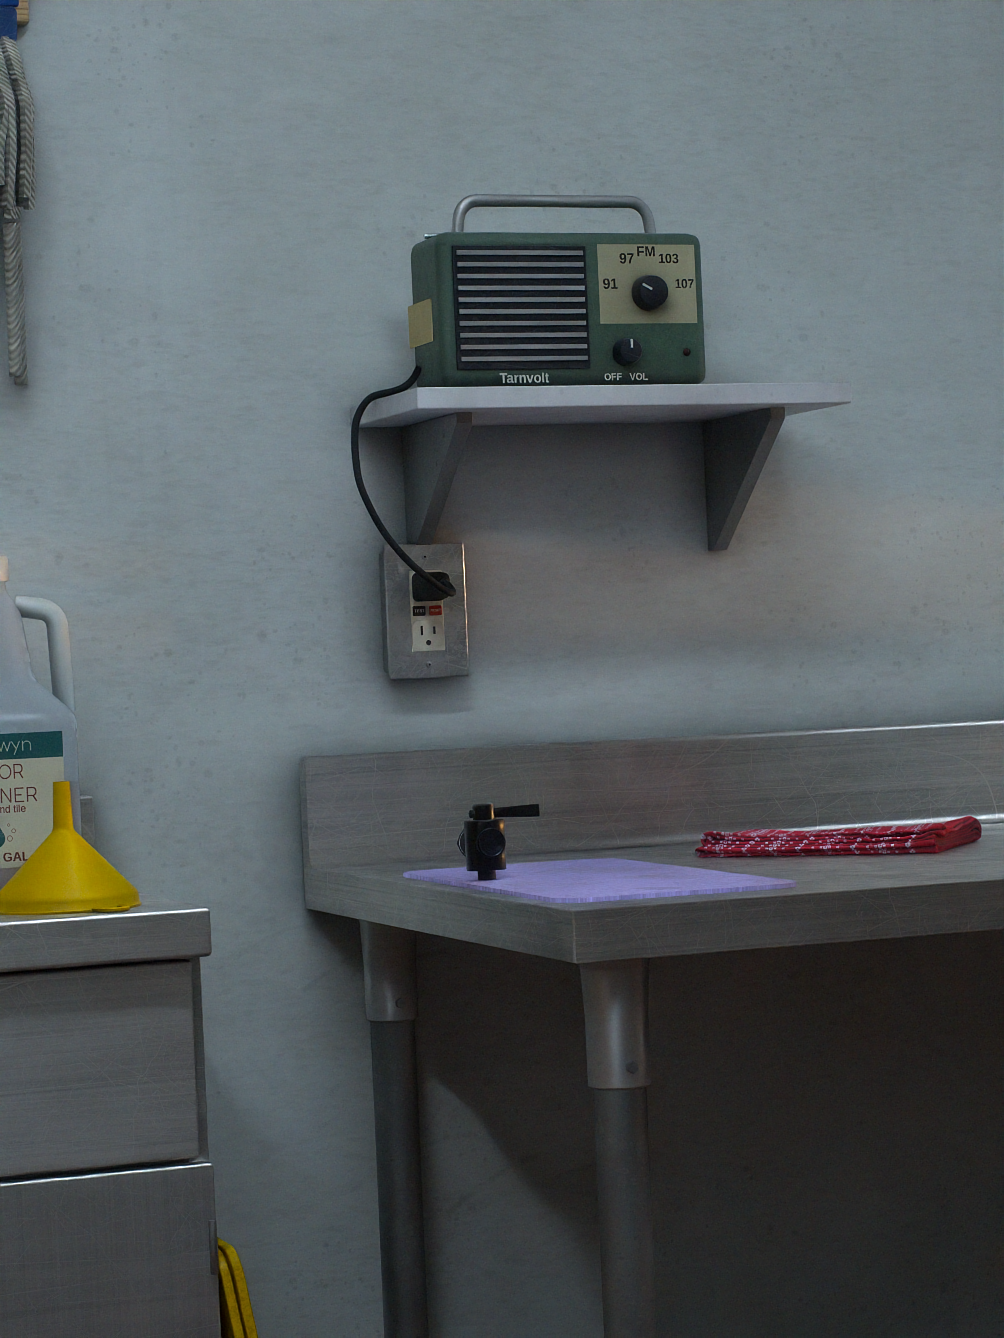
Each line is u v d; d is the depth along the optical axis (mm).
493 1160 3077
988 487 3275
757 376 3186
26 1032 2506
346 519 3034
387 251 3051
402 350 3055
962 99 3270
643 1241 2417
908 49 3249
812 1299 3194
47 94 2938
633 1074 2411
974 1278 3258
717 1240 3158
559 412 2960
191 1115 2552
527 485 3098
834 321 3216
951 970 3253
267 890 3002
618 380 2973
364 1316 3030
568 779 3075
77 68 2948
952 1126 3251
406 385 2972
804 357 3204
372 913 2807
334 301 3032
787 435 3196
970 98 3274
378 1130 2948
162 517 2971
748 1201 3171
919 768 3207
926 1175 3240
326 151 3031
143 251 2968
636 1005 2413
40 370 2932
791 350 3199
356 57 3043
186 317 2981
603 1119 2419
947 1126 3249
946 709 3255
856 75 3228
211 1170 2557
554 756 3070
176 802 2972
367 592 3040
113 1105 2530
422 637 3027
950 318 3262
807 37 3210
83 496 2945
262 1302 2995
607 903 2397
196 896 2978
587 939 2350
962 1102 3256
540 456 3103
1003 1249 3270
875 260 3233
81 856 2570
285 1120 3005
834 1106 3205
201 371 2986
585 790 3081
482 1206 3073
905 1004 3234
